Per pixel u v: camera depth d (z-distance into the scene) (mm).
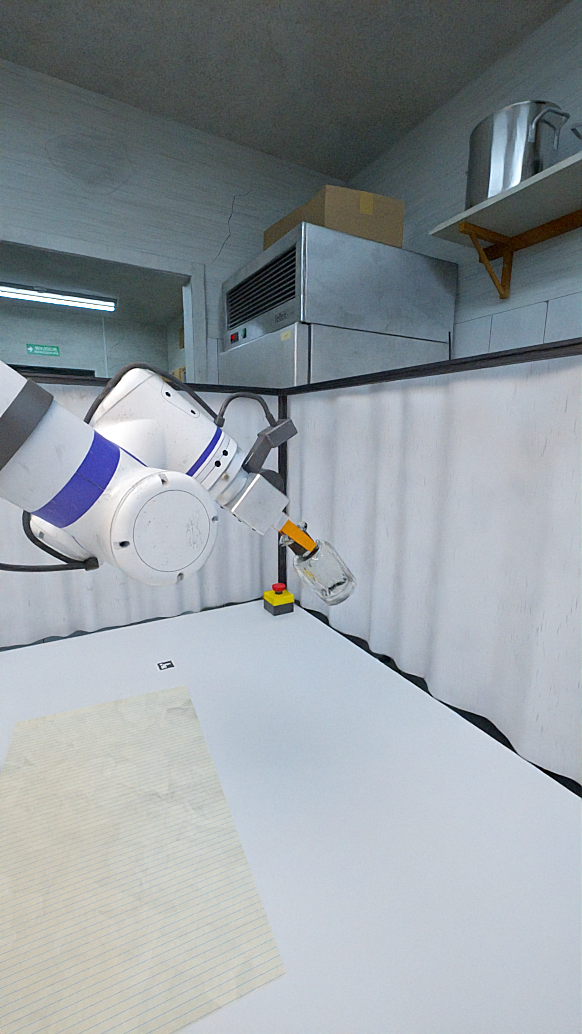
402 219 1500
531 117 1208
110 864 548
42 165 1596
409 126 1800
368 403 1025
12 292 3774
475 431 769
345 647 1096
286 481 1349
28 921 486
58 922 485
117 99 1668
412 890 519
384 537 1012
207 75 1552
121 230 1751
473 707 843
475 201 1315
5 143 1537
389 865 548
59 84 1582
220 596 1350
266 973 440
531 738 717
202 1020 406
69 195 1649
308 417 1229
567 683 670
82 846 571
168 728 794
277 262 1470
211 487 547
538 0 1287
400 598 982
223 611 1309
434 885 525
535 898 513
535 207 1279
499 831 597
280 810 625
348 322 1452
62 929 478
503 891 520
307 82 1579
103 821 607
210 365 2012
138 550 352
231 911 495
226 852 563
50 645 1098
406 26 1365
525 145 1221
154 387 506
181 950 459
